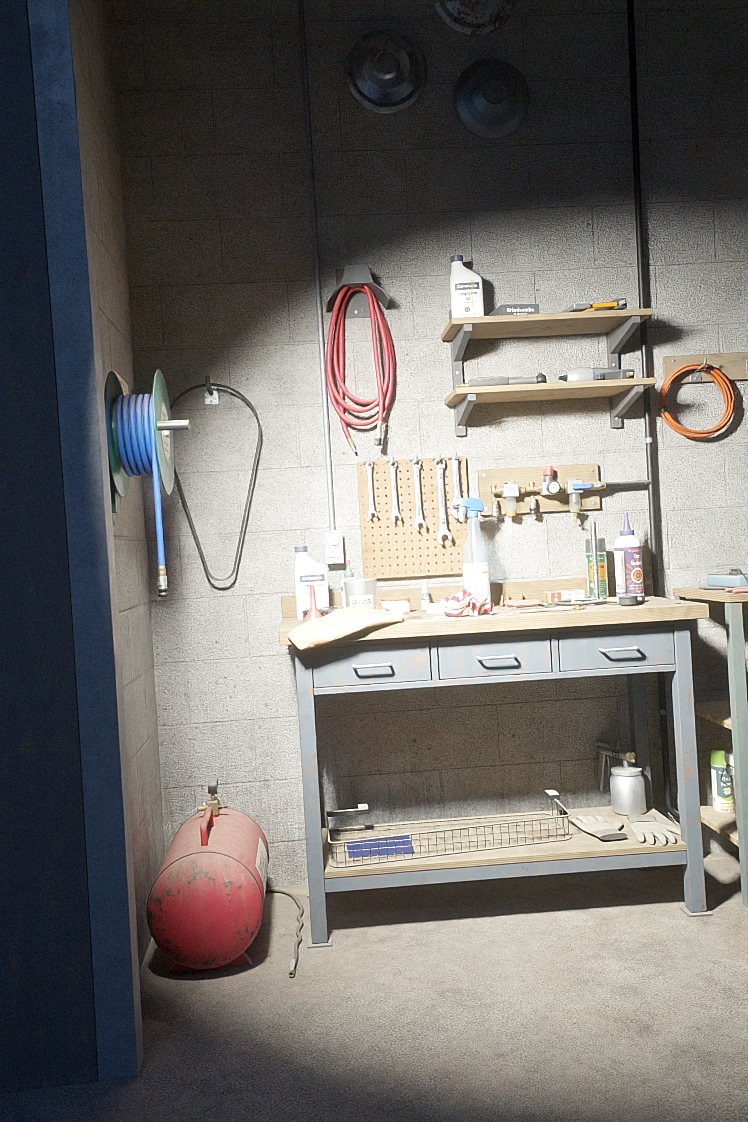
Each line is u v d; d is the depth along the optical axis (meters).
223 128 3.048
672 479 3.168
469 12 3.065
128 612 2.667
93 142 2.606
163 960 2.600
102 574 2.013
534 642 2.661
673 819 3.187
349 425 3.091
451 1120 1.820
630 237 3.145
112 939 2.027
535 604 2.917
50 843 2.013
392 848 2.786
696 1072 1.937
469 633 2.648
